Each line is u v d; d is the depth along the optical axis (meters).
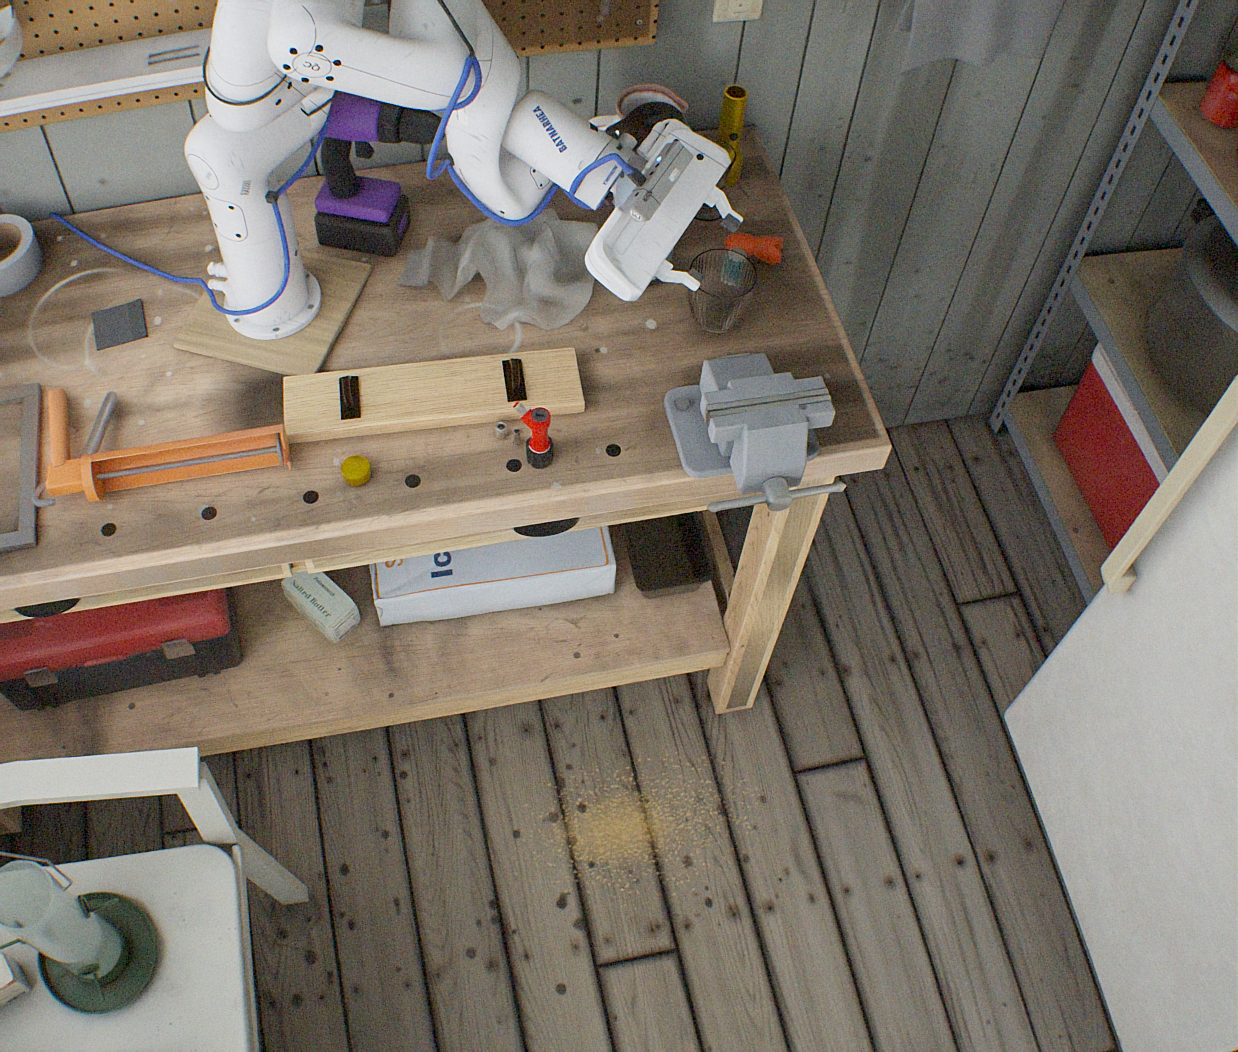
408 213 1.638
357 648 2.019
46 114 1.483
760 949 2.028
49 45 1.399
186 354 1.528
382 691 1.981
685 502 1.621
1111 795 1.795
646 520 2.177
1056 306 2.283
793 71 1.744
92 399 1.484
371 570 1.989
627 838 2.122
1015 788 2.202
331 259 1.611
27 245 1.557
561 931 2.029
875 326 2.310
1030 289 2.312
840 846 2.131
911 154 1.938
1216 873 1.532
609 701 2.259
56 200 1.633
